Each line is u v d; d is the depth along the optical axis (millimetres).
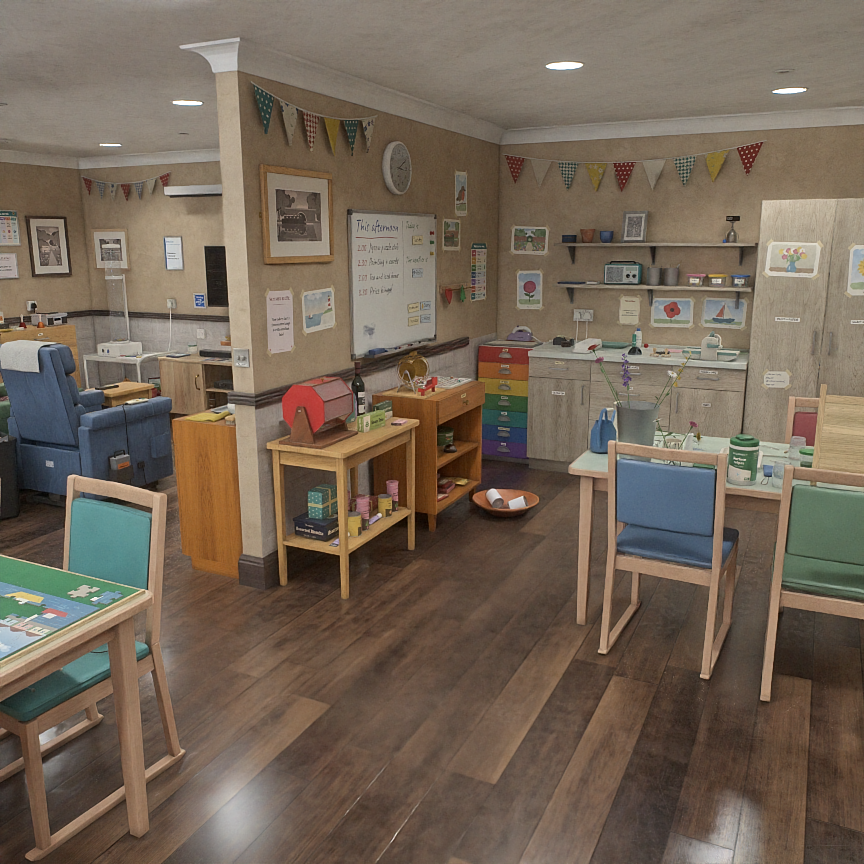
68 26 3144
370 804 2474
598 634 3535
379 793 2523
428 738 2801
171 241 7839
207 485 4089
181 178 7641
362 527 4112
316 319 4207
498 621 3659
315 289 4173
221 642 3476
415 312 5192
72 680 2303
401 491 4793
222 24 3124
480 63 3830
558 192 6112
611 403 5675
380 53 3618
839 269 4936
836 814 2423
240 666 3279
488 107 5100
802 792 2520
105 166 8011
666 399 5502
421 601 3864
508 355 6046
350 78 4113
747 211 5570
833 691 3083
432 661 3313
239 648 3424
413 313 5168
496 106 5063
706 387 5370
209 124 5801
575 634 3536
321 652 3389
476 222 5972
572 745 2759
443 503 4868
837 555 2814
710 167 5587
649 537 3396
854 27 3196
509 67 3920
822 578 2984
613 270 5920
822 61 3807
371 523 4211
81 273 8333
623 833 2349
